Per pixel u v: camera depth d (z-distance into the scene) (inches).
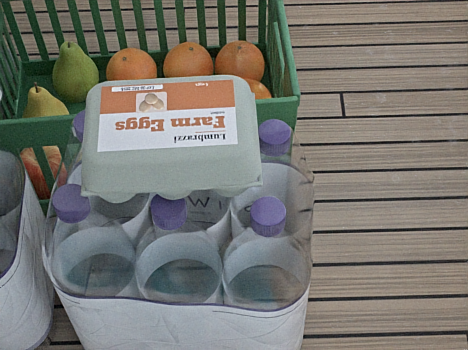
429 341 36.46
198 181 25.00
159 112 25.29
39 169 39.24
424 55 47.39
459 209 40.77
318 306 37.63
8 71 42.29
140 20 43.65
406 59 47.22
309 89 45.93
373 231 40.07
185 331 31.13
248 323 29.96
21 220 31.61
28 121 34.17
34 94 40.49
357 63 47.10
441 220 40.39
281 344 31.81
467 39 48.13
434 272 38.60
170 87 25.92
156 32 49.00
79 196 26.73
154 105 25.47
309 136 43.84
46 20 49.84
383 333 36.74
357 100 45.35
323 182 41.95
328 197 41.37
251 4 50.37
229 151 24.36
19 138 35.04
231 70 43.52
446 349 36.21
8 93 41.88
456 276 38.45
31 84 46.15
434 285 38.18
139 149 24.42
